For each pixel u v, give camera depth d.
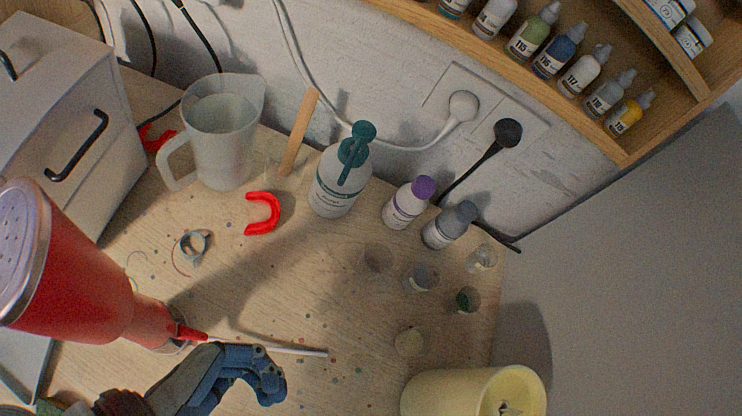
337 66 0.414
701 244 0.202
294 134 0.422
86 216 0.281
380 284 0.457
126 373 0.282
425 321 0.455
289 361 0.369
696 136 0.235
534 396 0.290
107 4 0.367
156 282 0.347
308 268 0.431
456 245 0.531
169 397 0.146
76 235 0.101
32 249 0.065
